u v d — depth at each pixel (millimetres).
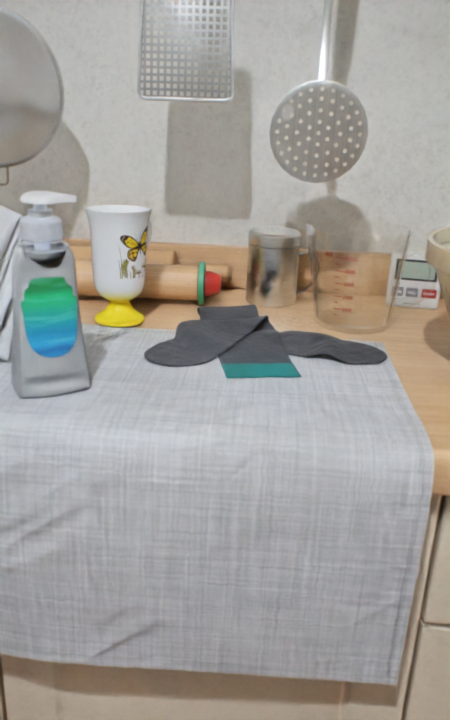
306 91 758
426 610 622
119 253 772
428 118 909
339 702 677
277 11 878
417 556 562
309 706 682
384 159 933
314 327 838
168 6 738
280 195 962
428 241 666
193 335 749
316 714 685
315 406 615
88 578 590
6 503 571
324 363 718
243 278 992
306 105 764
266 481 549
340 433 564
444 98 899
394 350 769
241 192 965
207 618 599
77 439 559
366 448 549
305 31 883
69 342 609
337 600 583
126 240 769
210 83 759
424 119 910
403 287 923
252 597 587
